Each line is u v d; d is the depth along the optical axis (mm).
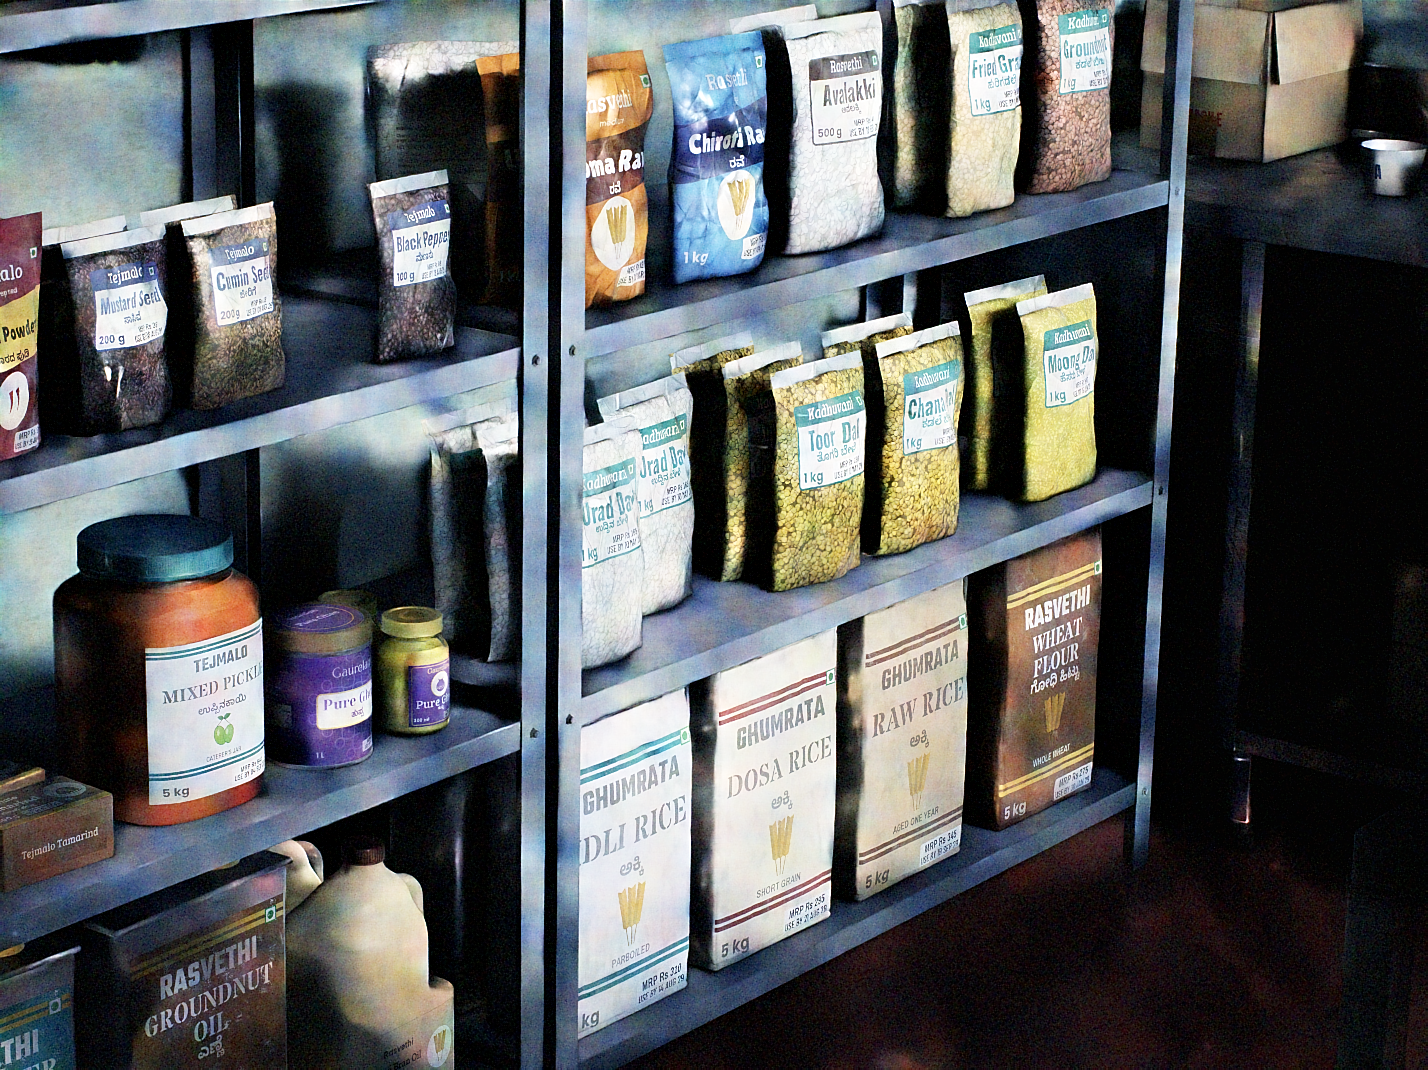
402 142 3686
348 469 3981
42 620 3650
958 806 4331
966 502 4388
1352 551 4815
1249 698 4651
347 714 3417
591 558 3677
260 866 3353
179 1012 3282
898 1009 4200
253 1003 3367
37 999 3132
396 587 3999
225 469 3796
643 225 3657
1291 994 4264
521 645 3543
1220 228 4473
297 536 3934
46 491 2997
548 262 3492
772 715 3977
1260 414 4532
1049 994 4251
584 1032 3806
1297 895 4571
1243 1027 4168
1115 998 4243
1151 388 4515
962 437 4695
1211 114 4783
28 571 3622
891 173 4406
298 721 3407
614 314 3608
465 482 3750
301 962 3500
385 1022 3524
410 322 3389
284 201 3821
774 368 4039
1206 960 4360
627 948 3833
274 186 3805
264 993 3378
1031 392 4345
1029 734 4433
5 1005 3106
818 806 4080
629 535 3730
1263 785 4966
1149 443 4533
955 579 4172
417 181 3392
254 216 3232
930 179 4186
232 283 3190
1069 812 4502
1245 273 4490
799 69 3856
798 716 4018
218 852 3248
